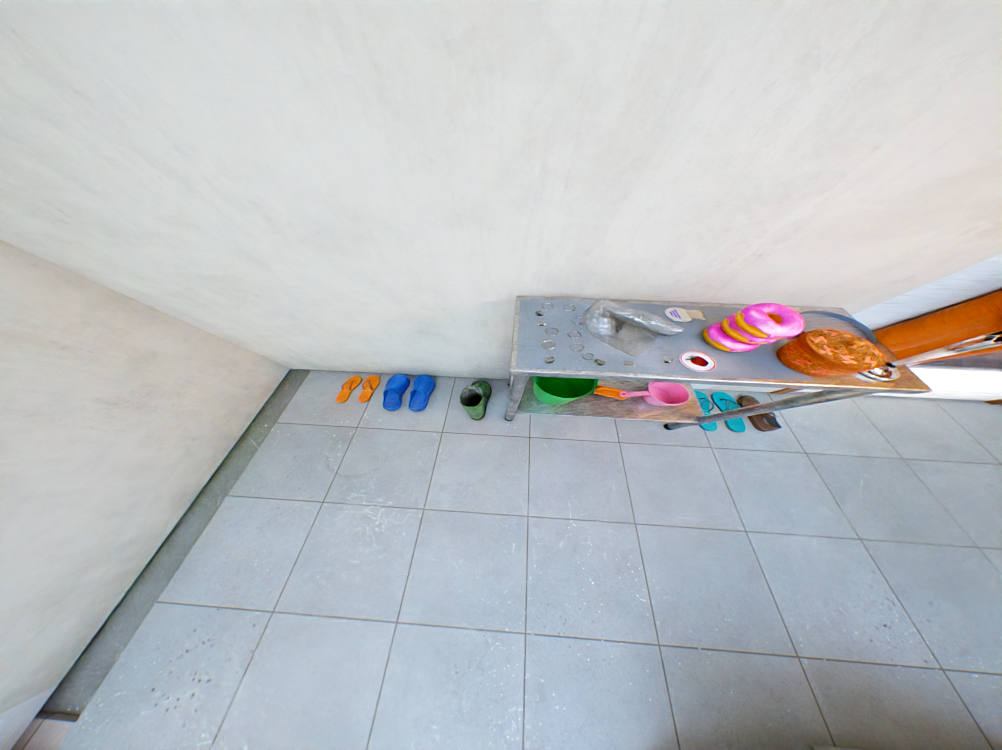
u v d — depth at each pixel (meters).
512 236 0.478
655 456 1.076
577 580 0.833
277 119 0.328
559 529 0.919
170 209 0.465
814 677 0.708
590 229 0.454
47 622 0.674
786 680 0.705
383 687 0.698
